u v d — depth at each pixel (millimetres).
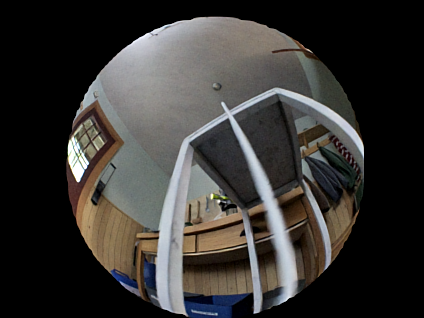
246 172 407
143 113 1634
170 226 140
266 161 382
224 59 1222
